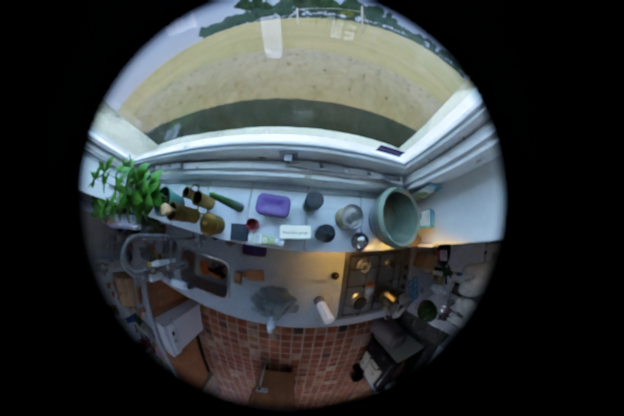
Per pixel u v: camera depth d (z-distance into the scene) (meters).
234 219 0.297
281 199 0.273
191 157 0.259
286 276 0.596
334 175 0.265
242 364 0.825
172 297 0.804
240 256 0.624
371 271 0.584
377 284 0.548
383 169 0.247
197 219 0.287
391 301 0.410
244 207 0.305
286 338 1.081
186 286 0.509
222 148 0.234
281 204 0.273
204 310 1.159
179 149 0.233
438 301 0.421
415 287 0.514
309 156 0.248
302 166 0.255
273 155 0.255
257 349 0.989
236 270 0.600
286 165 0.264
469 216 0.098
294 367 0.850
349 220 0.248
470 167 0.087
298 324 0.504
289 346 1.028
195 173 0.278
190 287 0.525
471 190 0.095
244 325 1.135
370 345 0.834
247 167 0.265
